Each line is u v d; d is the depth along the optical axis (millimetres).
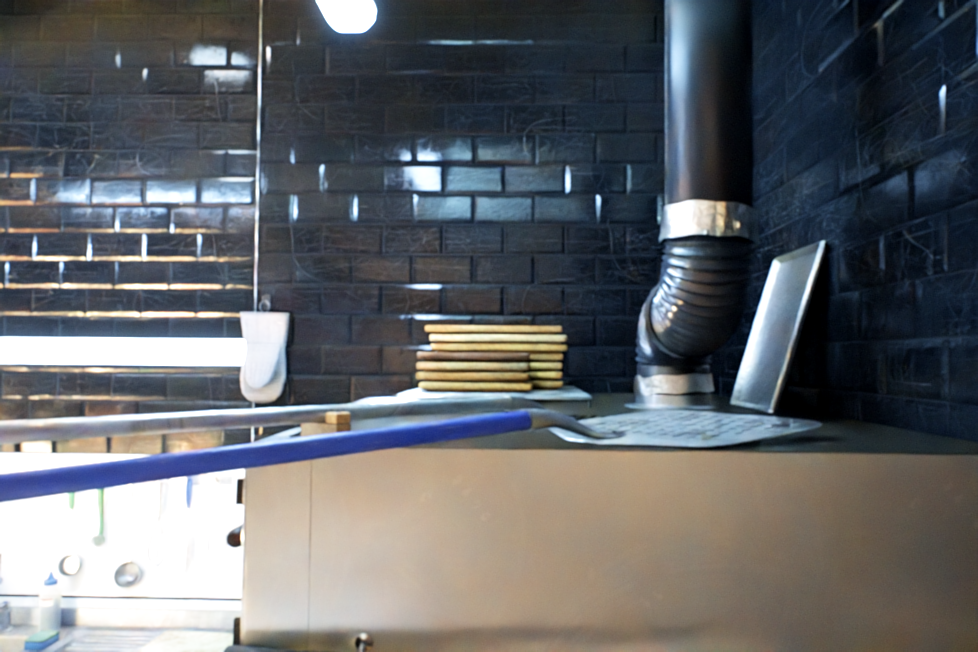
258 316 2521
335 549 962
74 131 2814
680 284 1461
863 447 1001
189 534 2732
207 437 2756
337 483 965
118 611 2729
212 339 2724
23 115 2822
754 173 2170
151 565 2741
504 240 2554
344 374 2551
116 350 2681
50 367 2783
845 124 1581
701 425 1149
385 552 960
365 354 2548
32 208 2808
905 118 1338
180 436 2759
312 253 2571
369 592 959
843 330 1583
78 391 2777
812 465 948
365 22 1876
